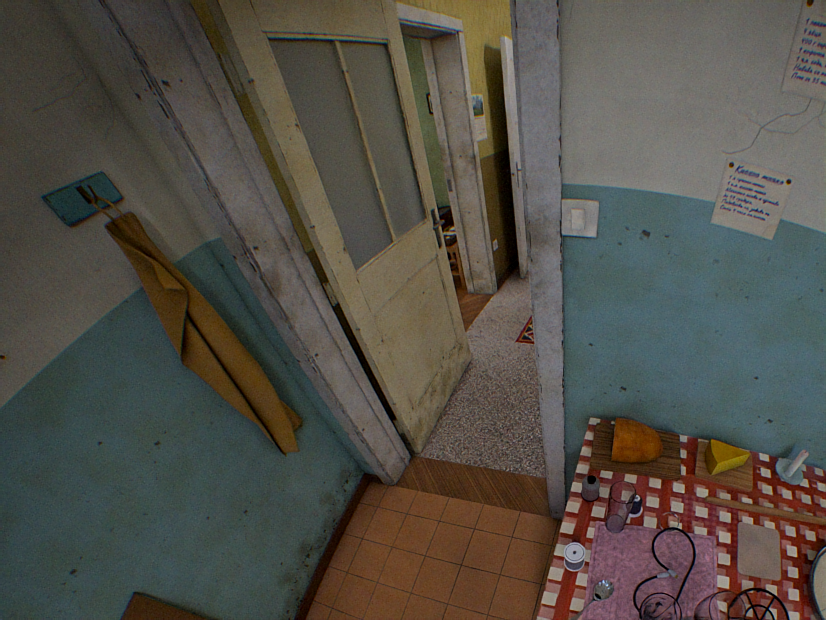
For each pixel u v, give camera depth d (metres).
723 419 0.993
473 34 1.205
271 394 1.004
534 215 0.589
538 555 1.694
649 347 0.846
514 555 1.694
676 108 0.373
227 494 1.010
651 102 0.373
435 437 2.048
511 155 1.998
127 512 0.646
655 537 0.889
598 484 0.905
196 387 0.797
